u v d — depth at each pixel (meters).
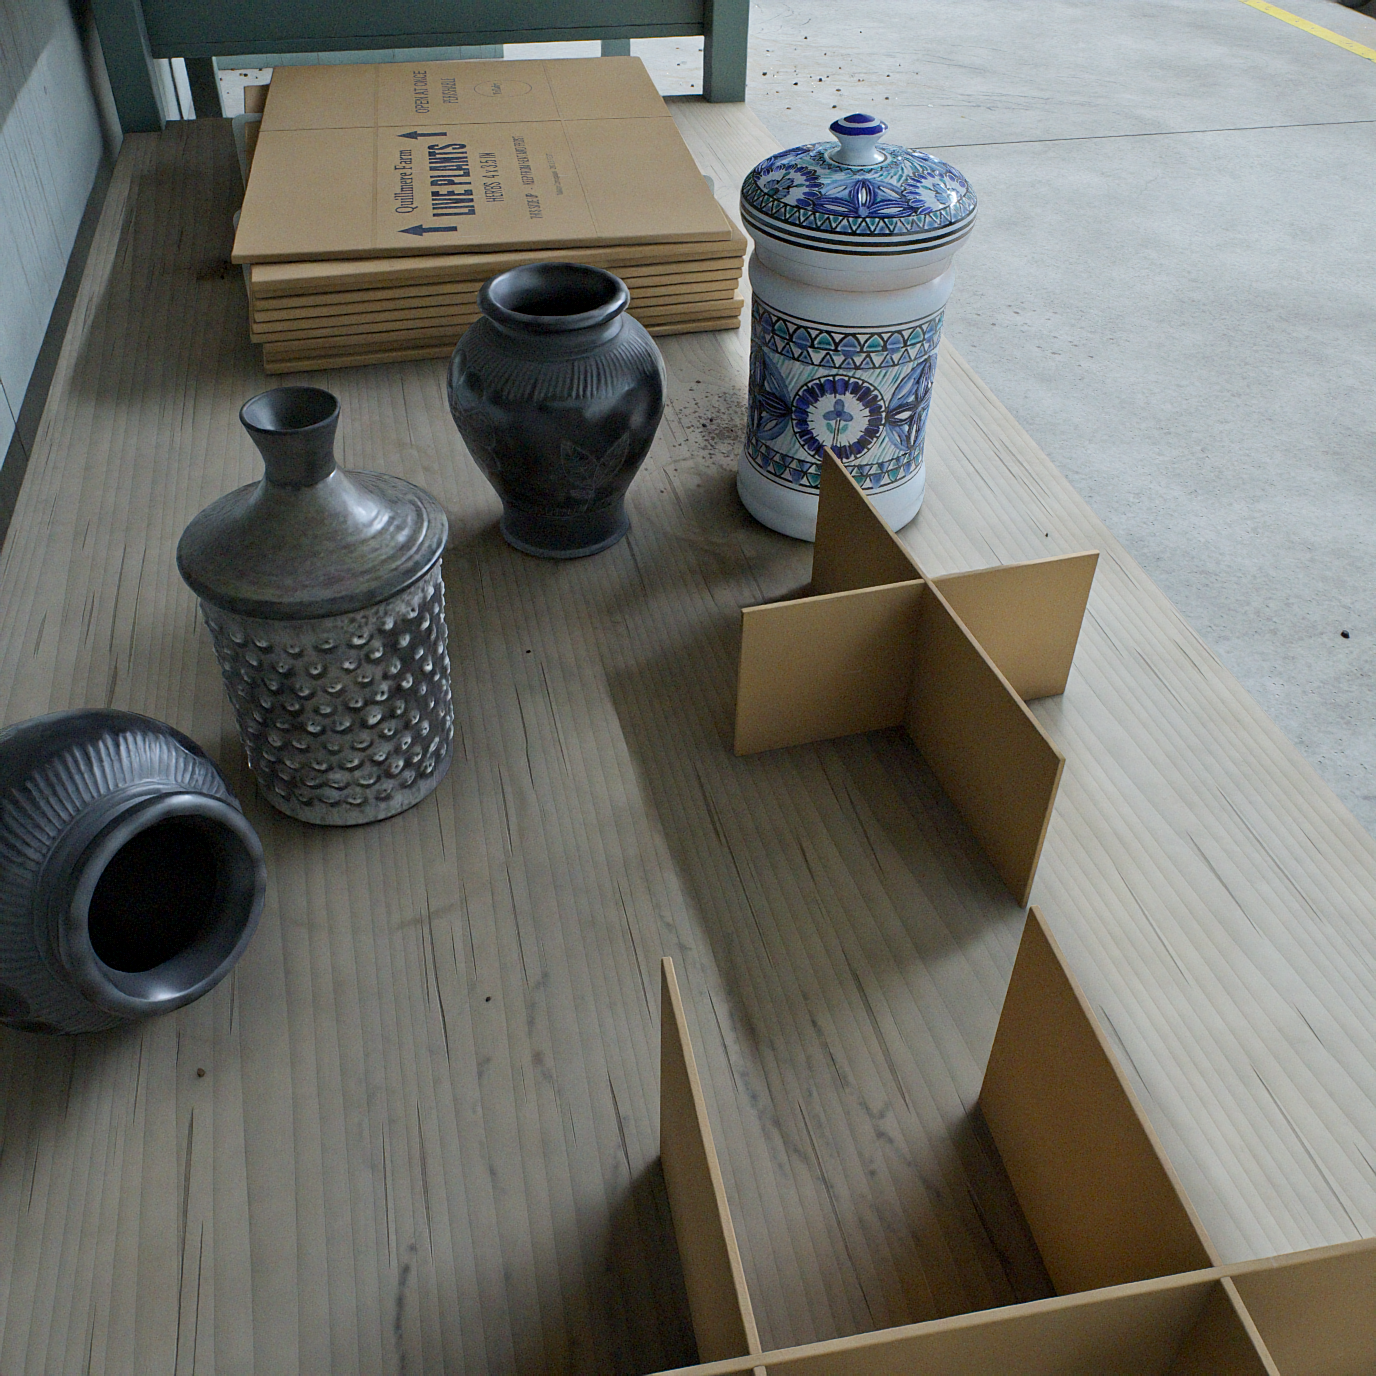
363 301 1.015
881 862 0.648
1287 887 0.639
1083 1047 0.439
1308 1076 0.558
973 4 2.897
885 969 0.598
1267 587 1.219
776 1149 0.528
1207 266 1.795
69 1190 0.510
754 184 0.762
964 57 2.570
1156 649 0.781
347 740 0.621
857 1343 0.352
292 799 0.651
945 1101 0.546
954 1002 0.584
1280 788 0.692
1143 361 1.571
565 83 1.344
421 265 1.006
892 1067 0.558
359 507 0.592
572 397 0.751
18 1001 0.502
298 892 0.627
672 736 0.716
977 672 0.627
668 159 1.173
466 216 1.061
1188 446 1.417
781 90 2.384
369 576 0.578
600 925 0.614
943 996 0.587
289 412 0.585
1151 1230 0.405
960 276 1.755
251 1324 0.472
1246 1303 0.382
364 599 0.571
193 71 2.086
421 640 0.618
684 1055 0.421
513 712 0.729
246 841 0.535
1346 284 1.756
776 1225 0.504
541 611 0.800
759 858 0.648
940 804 0.679
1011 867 0.628
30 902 0.490
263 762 0.642
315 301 1.003
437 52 2.482
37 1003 0.505
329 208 1.069
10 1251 0.491
